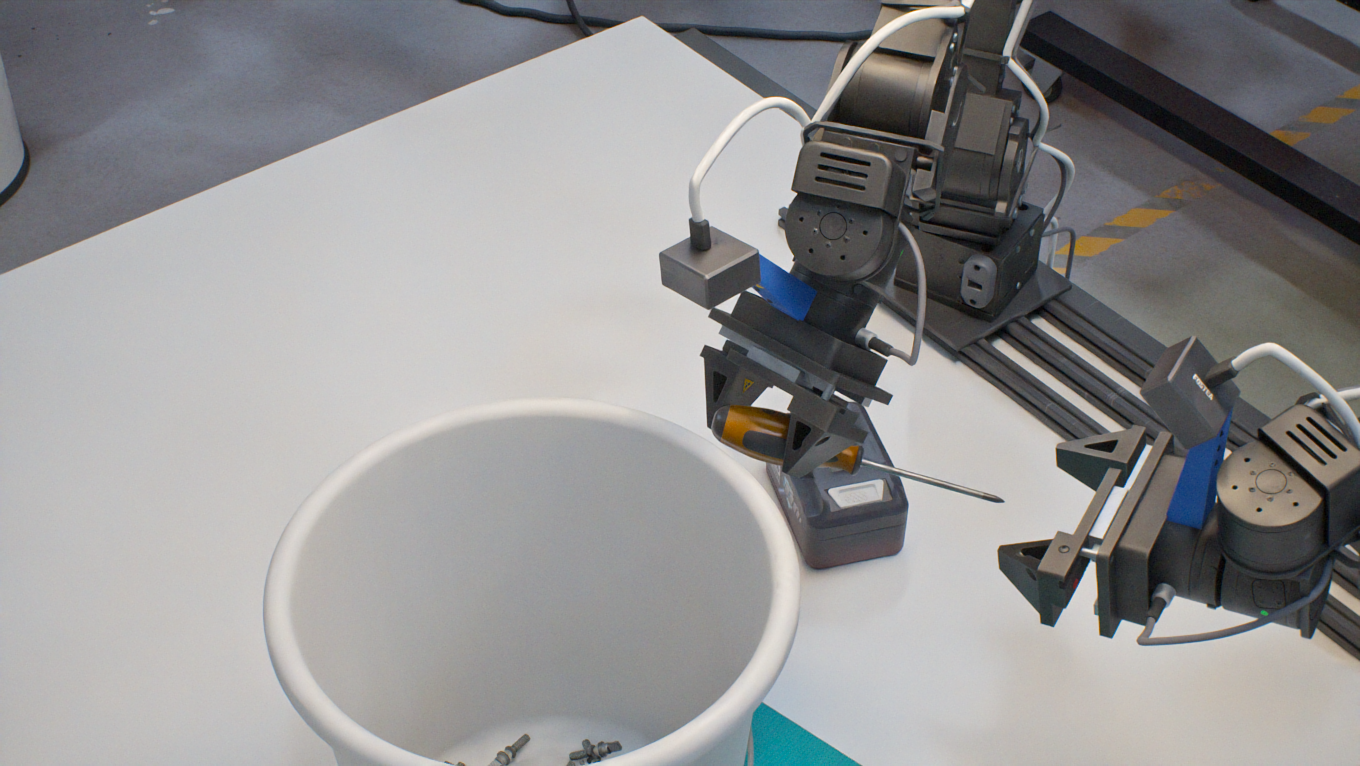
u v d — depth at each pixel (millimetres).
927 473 1534
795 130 1901
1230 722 1341
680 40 2036
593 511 1216
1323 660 1383
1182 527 1057
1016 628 1410
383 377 1624
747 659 1151
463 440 1176
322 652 1124
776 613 1050
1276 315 2913
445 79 3420
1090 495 1514
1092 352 1641
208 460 1548
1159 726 1339
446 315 1686
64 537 1482
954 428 1574
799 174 1102
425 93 3386
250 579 1449
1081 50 3206
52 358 1645
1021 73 1511
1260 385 2791
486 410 1175
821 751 1323
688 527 1182
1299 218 3101
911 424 1577
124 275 1732
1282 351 977
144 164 3229
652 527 1203
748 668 1021
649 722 1305
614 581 1246
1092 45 3218
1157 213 3110
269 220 1793
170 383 1619
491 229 1780
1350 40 3523
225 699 1361
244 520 1497
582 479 1202
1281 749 1322
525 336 1664
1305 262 3013
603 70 1986
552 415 1178
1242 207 3123
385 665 1218
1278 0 3632
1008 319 1638
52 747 1327
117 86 3415
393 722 1244
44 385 1618
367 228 1783
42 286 1721
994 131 1518
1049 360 1615
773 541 1091
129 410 1594
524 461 1196
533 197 1818
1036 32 3250
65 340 1663
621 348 1651
